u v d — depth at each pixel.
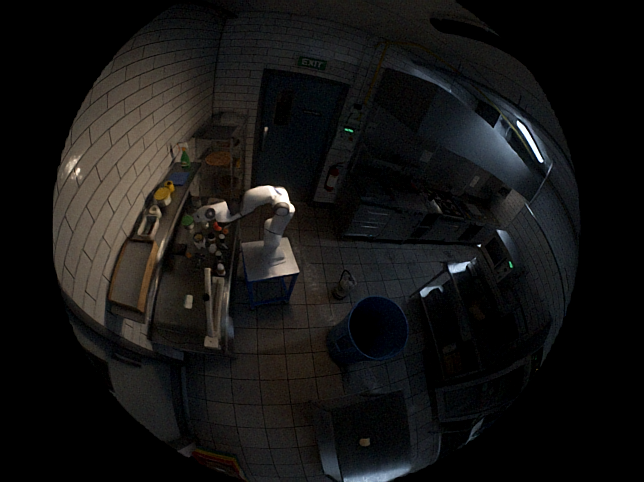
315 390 1.669
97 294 0.458
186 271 1.348
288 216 1.330
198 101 1.529
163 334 0.972
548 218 2.101
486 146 1.600
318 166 3.012
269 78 1.945
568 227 1.340
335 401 1.456
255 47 1.549
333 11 1.011
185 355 1.488
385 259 3.163
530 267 1.312
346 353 1.612
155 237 0.907
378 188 2.789
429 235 3.371
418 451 0.973
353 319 2.197
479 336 1.483
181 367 1.417
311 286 2.547
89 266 0.426
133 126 0.669
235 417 1.236
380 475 0.407
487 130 1.438
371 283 2.790
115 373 0.382
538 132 0.820
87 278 0.395
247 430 1.155
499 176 1.963
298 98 2.207
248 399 1.432
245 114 2.157
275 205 1.194
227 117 1.870
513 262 1.337
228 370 1.595
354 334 2.189
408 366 2.008
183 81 1.066
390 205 2.619
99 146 0.424
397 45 1.607
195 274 1.359
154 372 0.870
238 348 1.796
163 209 1.045
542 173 2.178
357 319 2.184
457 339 2.111
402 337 1.599
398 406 0.986
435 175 3.298
